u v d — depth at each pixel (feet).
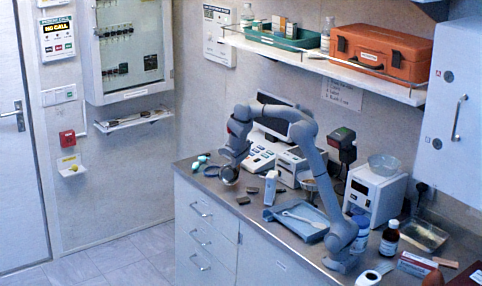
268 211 5.872
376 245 5.134
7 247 9.736
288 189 6.407
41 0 8.282
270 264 5.738
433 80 4.109
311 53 5.485
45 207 9.769
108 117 9.758
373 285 4.455
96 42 8.586
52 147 9.450
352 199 5.589
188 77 9.629
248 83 8.022
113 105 9.718
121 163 10.245
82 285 9.485
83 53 8.921
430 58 4.595
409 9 5.045
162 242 10.559
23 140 9.141
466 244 4.835
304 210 5.812
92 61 8.672
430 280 4.149
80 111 9.454
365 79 4.978
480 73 3.640
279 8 6.963
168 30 9.116
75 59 9.063
